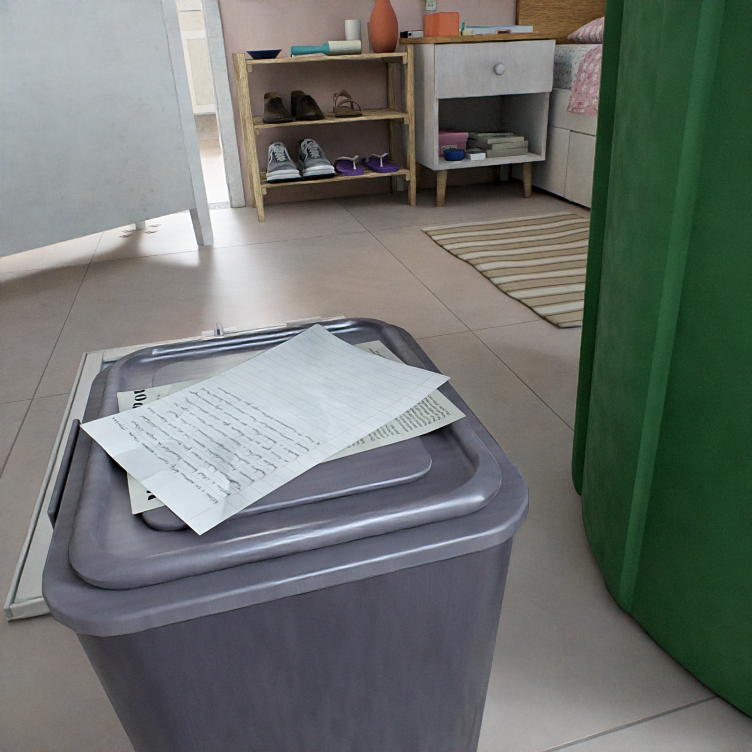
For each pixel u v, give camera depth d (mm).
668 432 512
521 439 921
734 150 397
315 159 2102
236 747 378
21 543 767
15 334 1344
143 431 426
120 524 353
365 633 360
